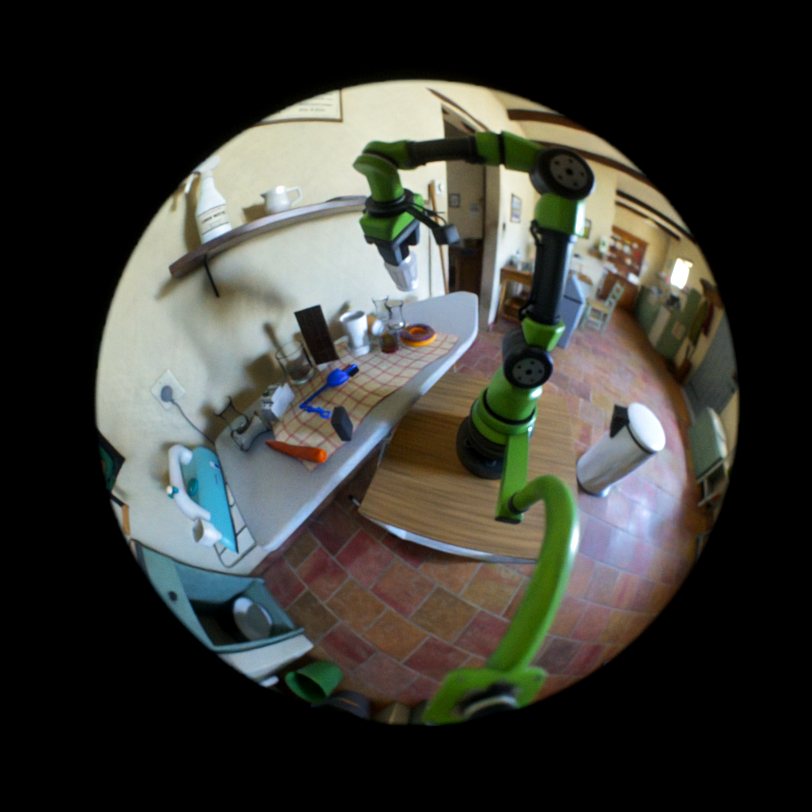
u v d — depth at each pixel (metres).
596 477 0.900
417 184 0.588
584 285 1.896
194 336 0.306
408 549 0.930
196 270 0.234
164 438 0.283
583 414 1.412
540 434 0.505
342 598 0.733
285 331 0.542
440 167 0.594
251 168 0.166
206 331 0.332
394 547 0.939
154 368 0.223
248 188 0.207
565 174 0.078
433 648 0.540
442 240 0.203
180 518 0.331
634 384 1.600
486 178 1.062
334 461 0.353
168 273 0.168
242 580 0.573
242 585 0.572
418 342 0.547
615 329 2.496
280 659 0.260
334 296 0.629
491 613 0.650
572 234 0.129
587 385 1.630
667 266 1.642
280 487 0.316
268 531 0.258
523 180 1.314
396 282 0.378
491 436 0.363
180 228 0.128
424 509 0.407
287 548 0.893
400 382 0.477
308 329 0.462
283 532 0.264
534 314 0.222
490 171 0.987
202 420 0.395
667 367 1.809
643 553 0.577
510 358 0.260
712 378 0.719
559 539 0.095
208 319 0.324
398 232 0.230
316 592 0.739
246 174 0.170
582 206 0.102
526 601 0.077
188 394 0.337
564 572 0.078
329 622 0.624
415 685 0.361
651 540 0.605
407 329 0.579
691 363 1.242
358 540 0.964
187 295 0.244
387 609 0.706
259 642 0.268
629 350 2.071
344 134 0.247
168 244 0.125
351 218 0.503
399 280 0.366
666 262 1.648
